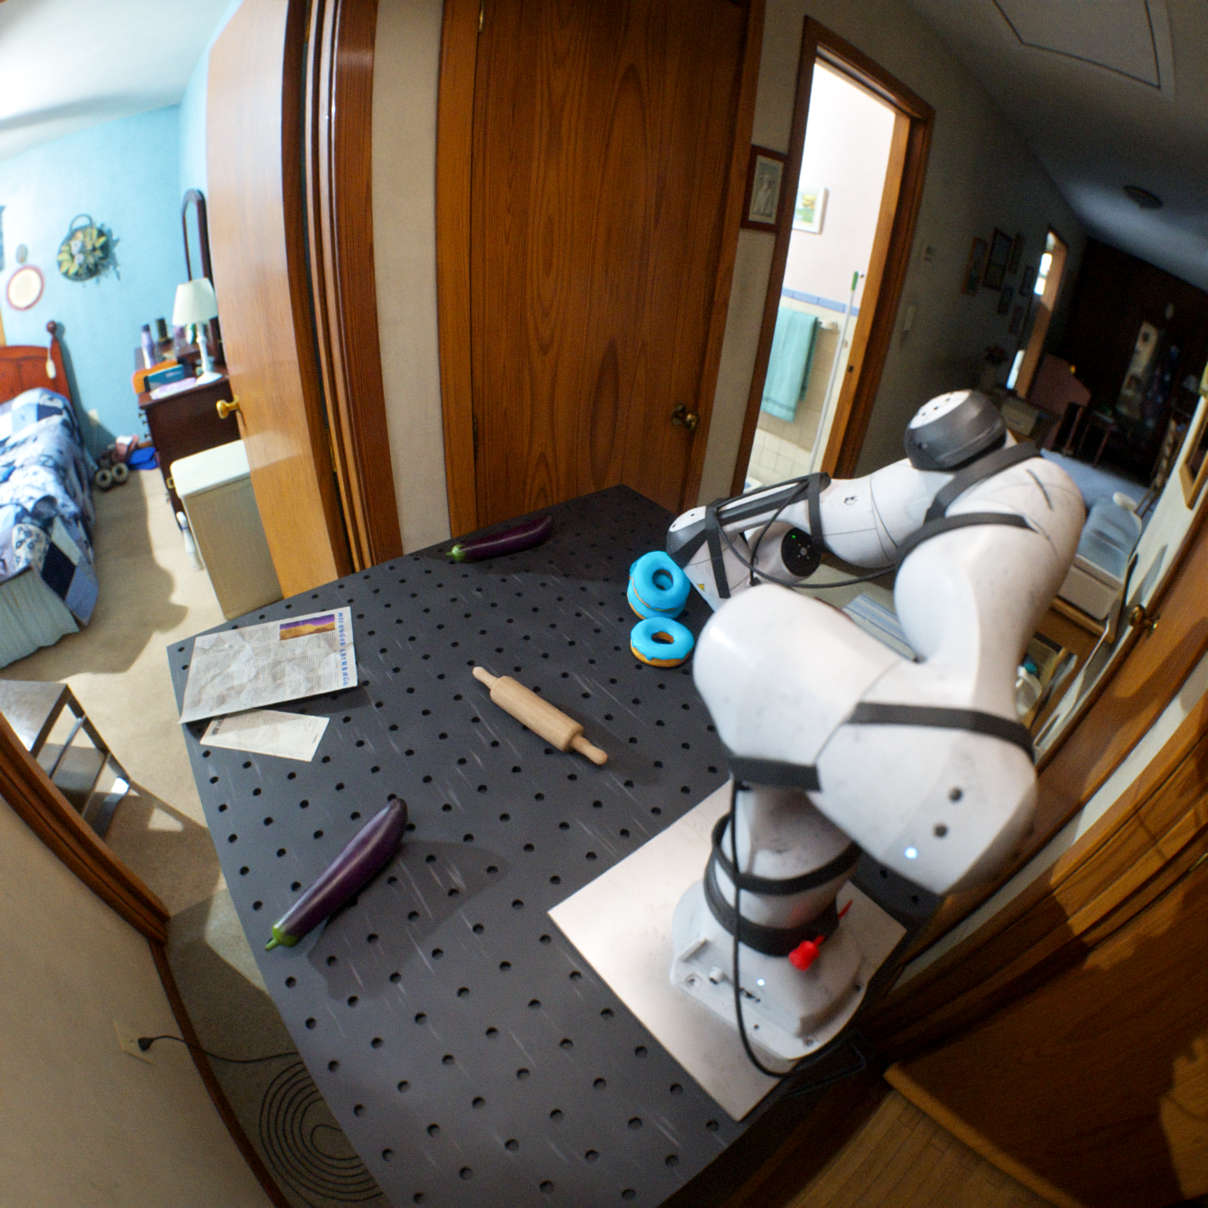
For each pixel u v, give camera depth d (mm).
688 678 878
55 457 2006
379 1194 772
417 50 626
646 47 845
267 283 915
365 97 620
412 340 927
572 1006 499
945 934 1088
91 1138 339
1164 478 3509
